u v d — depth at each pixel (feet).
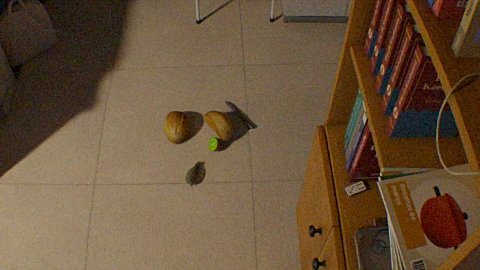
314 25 7.650
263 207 5.699
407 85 2.402
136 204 5.738
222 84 6.884
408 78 2.383
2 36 6.639
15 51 6.884
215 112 6.202
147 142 6.291
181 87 6.861
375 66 2.965
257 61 7.155
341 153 3.814
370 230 3.348
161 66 7.121
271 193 5.813
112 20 7.806
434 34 1.905
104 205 5.728
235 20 7.729
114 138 6.336
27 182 5.917
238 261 5.287
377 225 3.331
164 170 6.029
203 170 6.024
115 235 5.485
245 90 6.811
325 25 7.652
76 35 7.611
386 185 2.470
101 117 6.554
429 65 2.222
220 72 7.027
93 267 5.230
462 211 2.350
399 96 2.536
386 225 3.327
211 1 8.044
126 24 7.729
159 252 5.359
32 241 5.406
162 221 5.600
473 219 2.314
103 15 7.898
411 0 2.054
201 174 5.989
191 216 5.639
